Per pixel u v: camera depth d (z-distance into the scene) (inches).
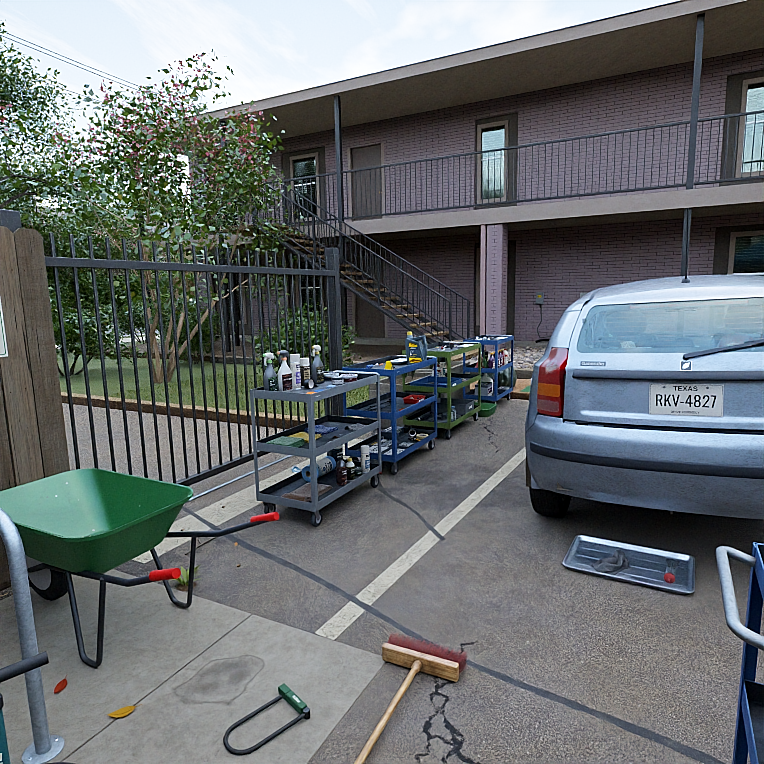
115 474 108.44
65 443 118.35
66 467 118.85
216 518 142.41
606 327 127.37
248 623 96.07
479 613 97.75
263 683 81.08
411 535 129.89
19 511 98.67
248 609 100.66
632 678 80.59
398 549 122.93
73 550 81.74
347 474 152.64
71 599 87.18
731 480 99.05
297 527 135.84
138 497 104.15
